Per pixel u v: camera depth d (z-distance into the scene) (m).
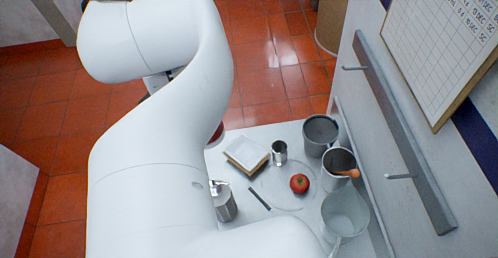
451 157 0.445
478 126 0.382
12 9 2.348
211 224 0.194
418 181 0.523
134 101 2.288
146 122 0.206
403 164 0.597
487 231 0.396
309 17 2.662
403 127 0.548
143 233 0.165
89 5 0.294
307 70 2.325
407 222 0.618
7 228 1.612
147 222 0.170
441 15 0.387
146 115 0.209
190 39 0.286
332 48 2.347
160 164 0.192
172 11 0.277
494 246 0.388
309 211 0.873
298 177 0.882
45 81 2.479
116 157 0.192
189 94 0.225
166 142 0.204
